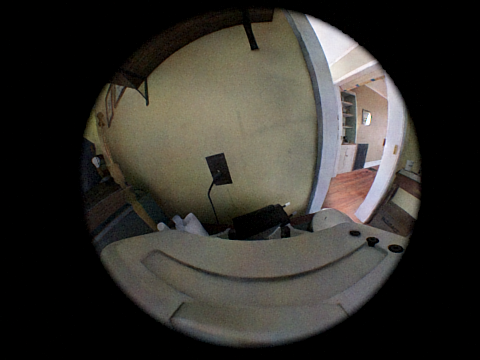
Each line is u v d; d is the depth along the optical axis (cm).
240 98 18.0
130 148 23.4
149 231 22.4
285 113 19.3
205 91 16.6
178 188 33.0
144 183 34.3
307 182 28.6
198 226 19.5
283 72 13.4
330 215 14.3
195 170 28.4
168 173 29.6
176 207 40.1
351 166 143.8
